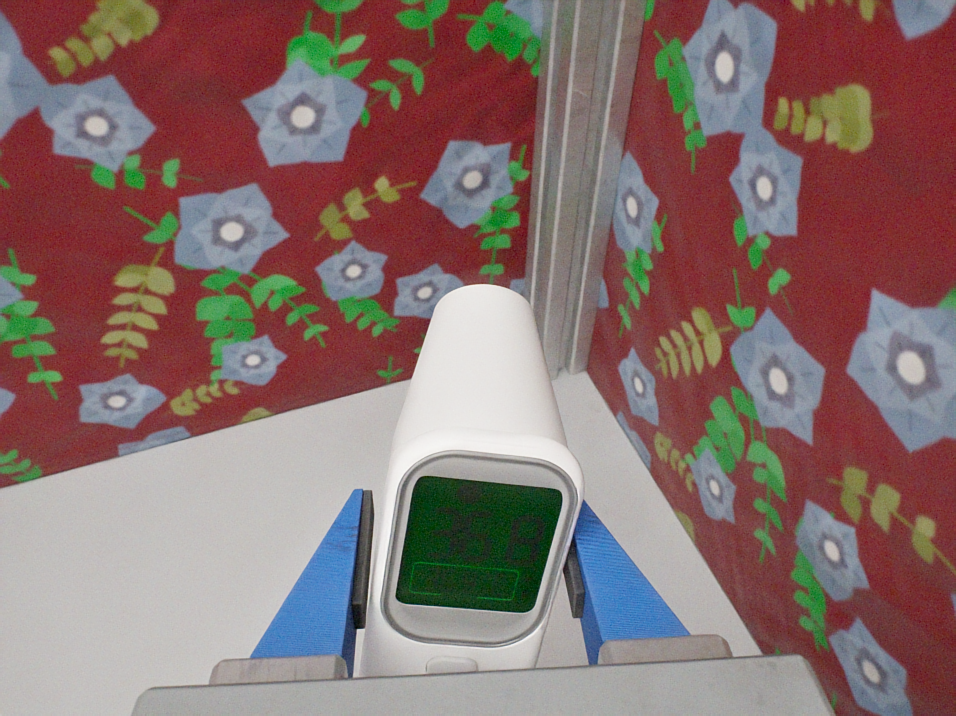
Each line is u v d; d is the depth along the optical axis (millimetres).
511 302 161
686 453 458
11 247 390
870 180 271
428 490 136
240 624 440
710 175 363
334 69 385
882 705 339
